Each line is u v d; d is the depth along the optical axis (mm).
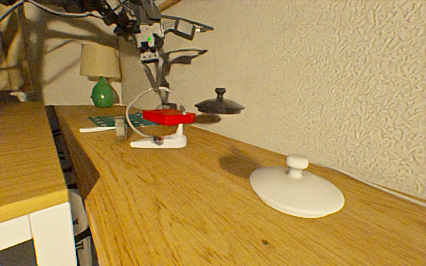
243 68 562
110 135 560
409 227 234
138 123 748
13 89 1030
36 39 1137
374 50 338
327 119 407
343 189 315
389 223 238
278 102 489
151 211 235
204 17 667
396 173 335
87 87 1346
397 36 316
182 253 178
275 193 144
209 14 646
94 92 1115
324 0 387
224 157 433
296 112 456
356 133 371
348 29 363
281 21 459
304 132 447
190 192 282
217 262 171
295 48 441
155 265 165
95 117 826
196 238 196
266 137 529
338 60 380
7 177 223
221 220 226
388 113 333
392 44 321
